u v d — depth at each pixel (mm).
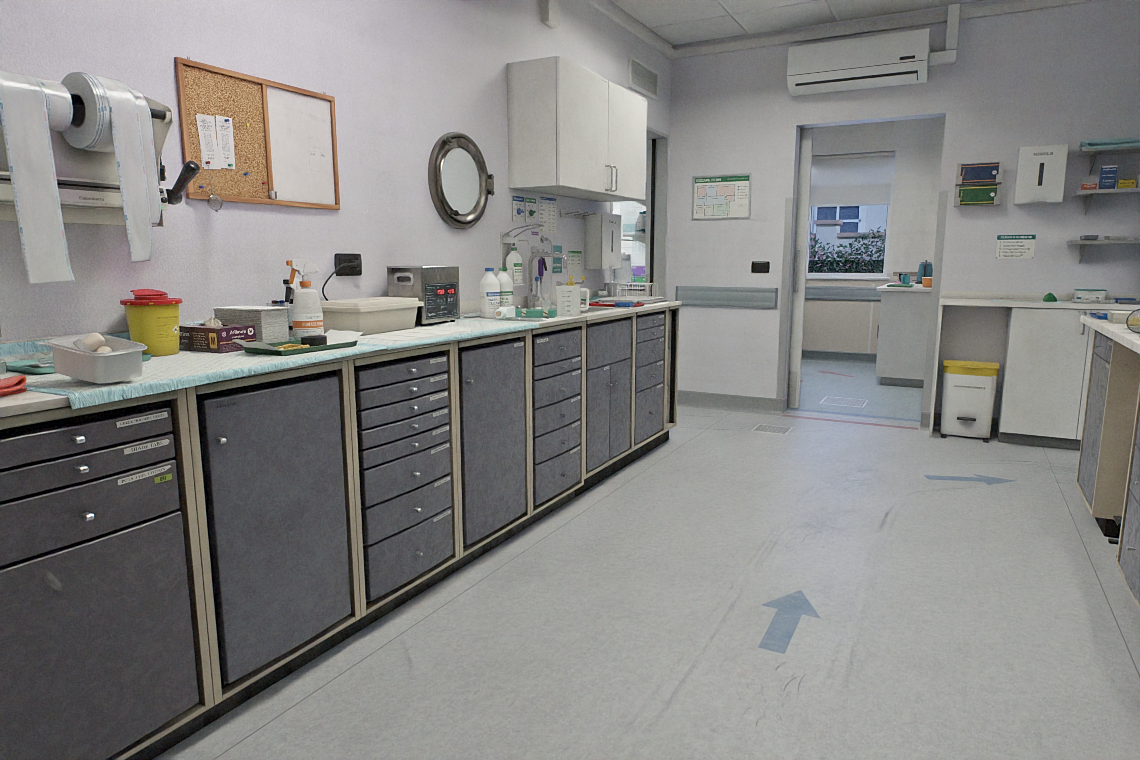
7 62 1738
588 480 3678
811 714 1868
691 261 5639
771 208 5295
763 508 3404
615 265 4584
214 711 1841
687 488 3700
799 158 5333
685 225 5620
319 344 2171
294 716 1861
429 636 2254
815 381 6899
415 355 2341
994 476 3900
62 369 1533
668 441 4647
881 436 4774
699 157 5491
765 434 4830
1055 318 4330
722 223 5481
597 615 2386
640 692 1963
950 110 4676
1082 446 3452
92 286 1947
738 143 5339
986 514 3322
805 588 2580
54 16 1818
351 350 2103
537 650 2173
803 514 3324
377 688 1982
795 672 2057
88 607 1482
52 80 1825
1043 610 2418
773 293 5358
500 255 3655
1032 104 4467
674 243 5683
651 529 3141
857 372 7439
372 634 2266
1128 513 2487
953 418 4737
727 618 2366
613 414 3771
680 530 3130
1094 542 2995
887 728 1812
